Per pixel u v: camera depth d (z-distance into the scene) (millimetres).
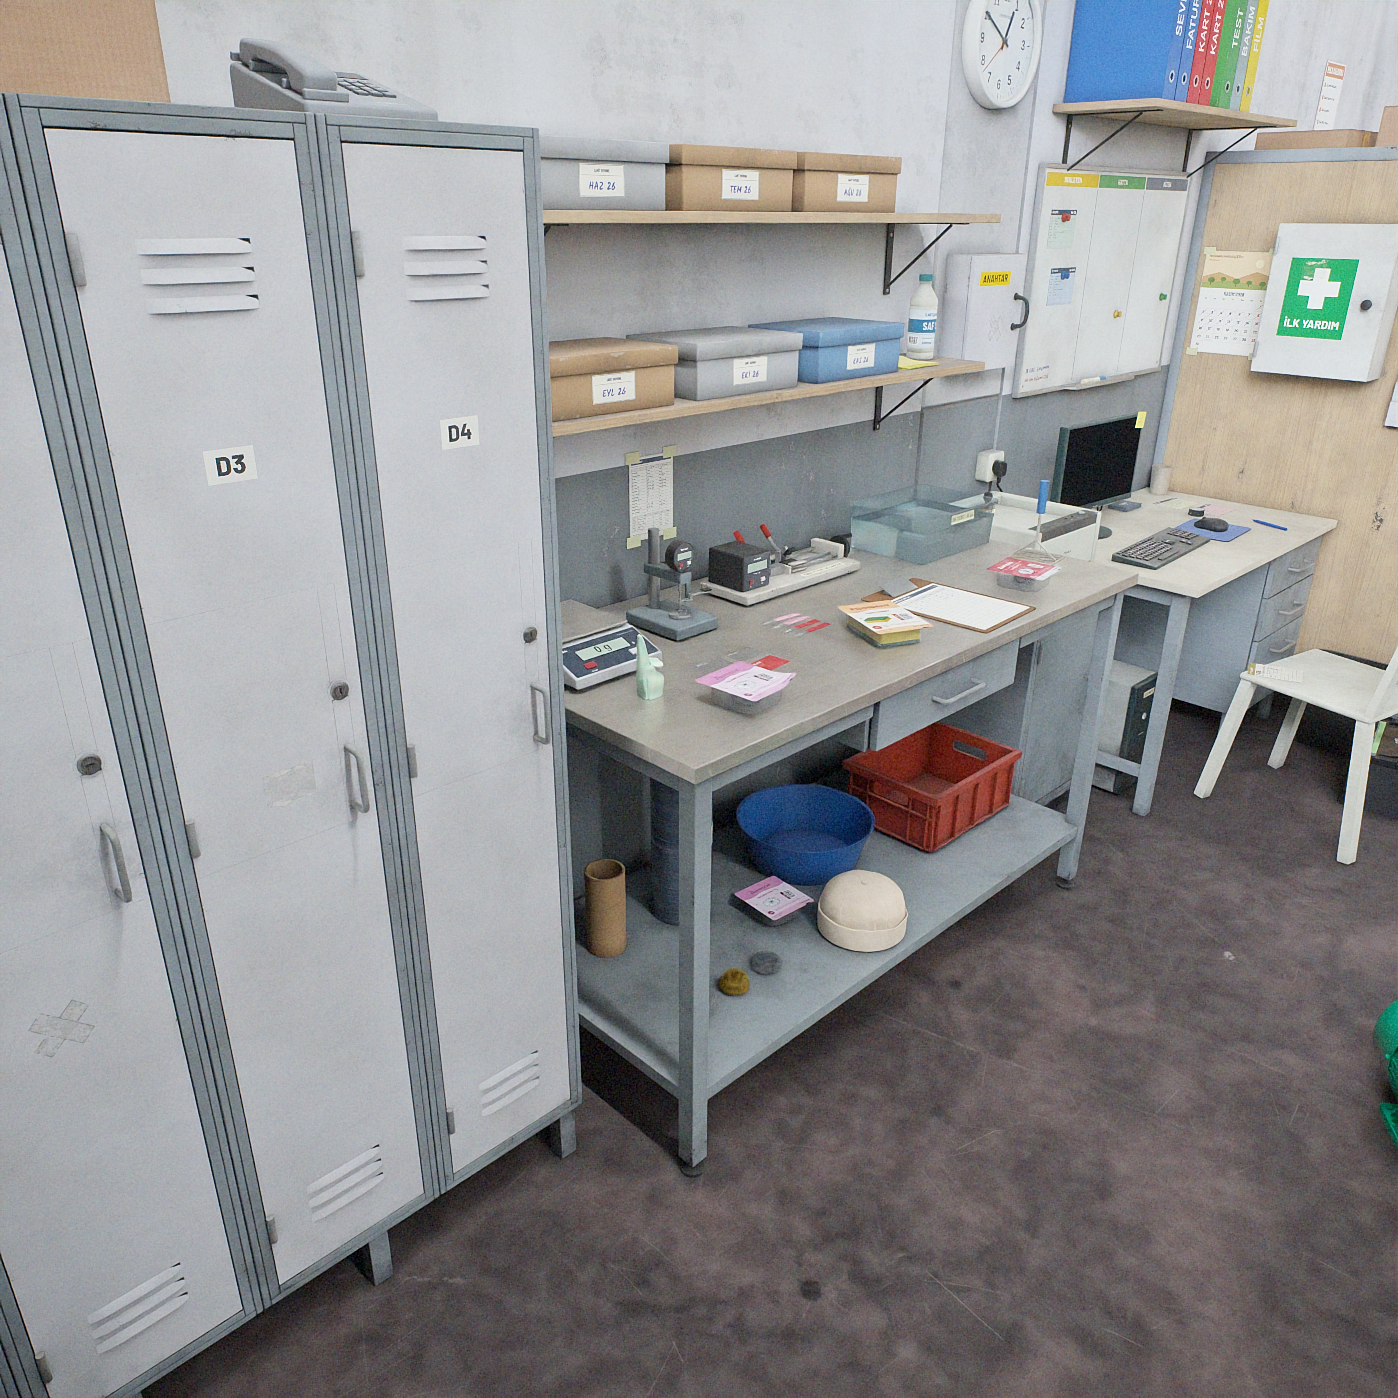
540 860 1886
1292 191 3666
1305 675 3352
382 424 1449
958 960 2779
